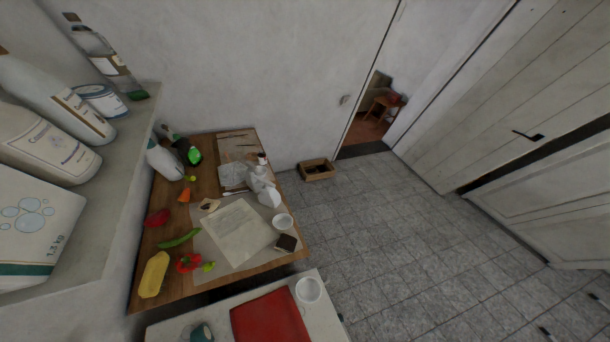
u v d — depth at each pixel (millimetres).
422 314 1194
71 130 446
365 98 2757
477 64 1398
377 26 1007
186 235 713
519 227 1549
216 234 748
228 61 935
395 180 2076
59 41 638
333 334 553
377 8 930
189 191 852
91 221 349
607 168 1089
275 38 909
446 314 1201
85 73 713
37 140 328
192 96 1035
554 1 1016
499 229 1688
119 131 563
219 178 955
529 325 1183
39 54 549
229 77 1005
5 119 294
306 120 1483
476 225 1705
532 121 1195
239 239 738
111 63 663
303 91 1232
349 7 889
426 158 1995
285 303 596
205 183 940
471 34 1420
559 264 1392
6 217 253
